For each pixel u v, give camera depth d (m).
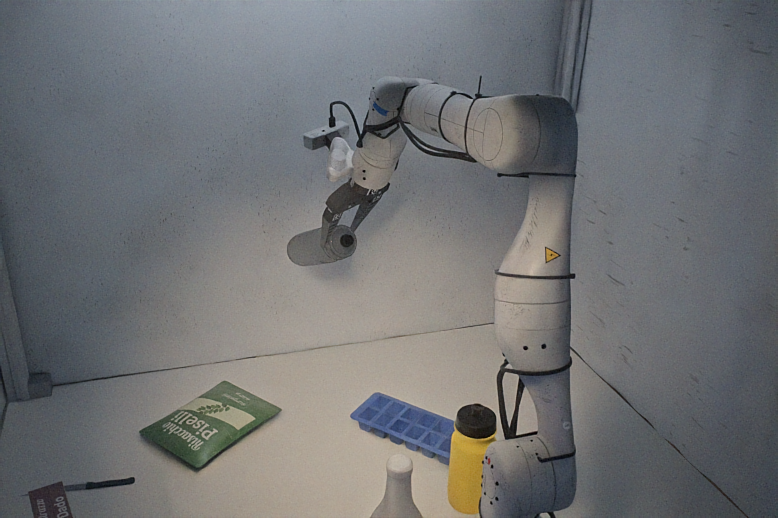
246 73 1.390
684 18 1.265
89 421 1.419
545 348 0.837
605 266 1.565
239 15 1.344
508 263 0.858
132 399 1.489
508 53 1.546
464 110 0.874
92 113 1.331
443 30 1.476
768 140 1.123
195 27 1.327
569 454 0.861
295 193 1.518
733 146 1.188
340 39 1.418
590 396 1.554
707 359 1.299
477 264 1.746
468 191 1.651
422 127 1.010
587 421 1.473
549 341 0.837
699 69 1.247
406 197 1.610
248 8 1.343
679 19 1.276
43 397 1.485
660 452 1.392
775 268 1.137
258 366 1.617
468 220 1.684
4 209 1.350
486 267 1.758
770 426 1.177
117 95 1.331
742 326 1.210
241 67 1.383
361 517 1.212
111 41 1.291
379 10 1.419
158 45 1.318
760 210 1.150
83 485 1.255
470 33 1.497
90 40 1.281
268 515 1.209
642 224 1.433
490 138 0.818
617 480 1.316
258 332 1.631
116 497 1.235
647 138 1.389
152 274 1.494
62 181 1.365
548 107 0.814
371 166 1.182
